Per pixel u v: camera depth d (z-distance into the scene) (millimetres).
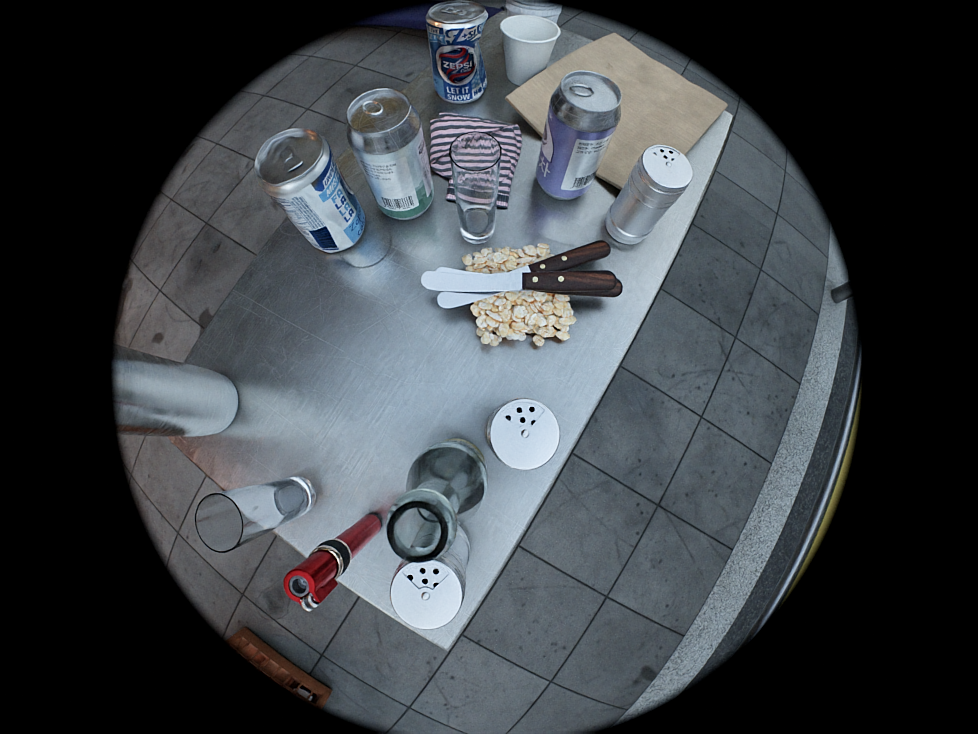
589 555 880
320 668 810
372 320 341
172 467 898
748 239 1054
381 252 354
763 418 949
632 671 821
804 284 1032
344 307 343
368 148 253
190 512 877
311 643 824
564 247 358
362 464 317
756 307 1011
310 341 337
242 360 332
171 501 880
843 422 766
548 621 848
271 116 1124
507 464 224
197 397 264
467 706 801
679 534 891
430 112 389
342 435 321
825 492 724
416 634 838
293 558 866
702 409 952
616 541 887
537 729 786
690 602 857
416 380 331
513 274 314
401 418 325
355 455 318
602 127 261
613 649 834
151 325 974
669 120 384
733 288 1020
